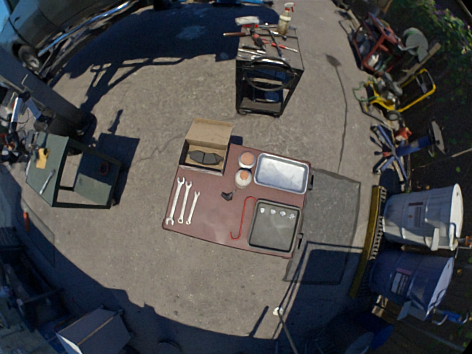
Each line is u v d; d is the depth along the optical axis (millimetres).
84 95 1824
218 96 1703
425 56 662
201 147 762
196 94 1715
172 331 1265
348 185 1511
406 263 801
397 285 760
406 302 531
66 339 438
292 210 703
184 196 721
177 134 1634
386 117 1626
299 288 1346
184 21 2042
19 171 1661
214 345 1229
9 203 1536
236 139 1611
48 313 853
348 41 1963
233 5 2067
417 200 870
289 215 701
